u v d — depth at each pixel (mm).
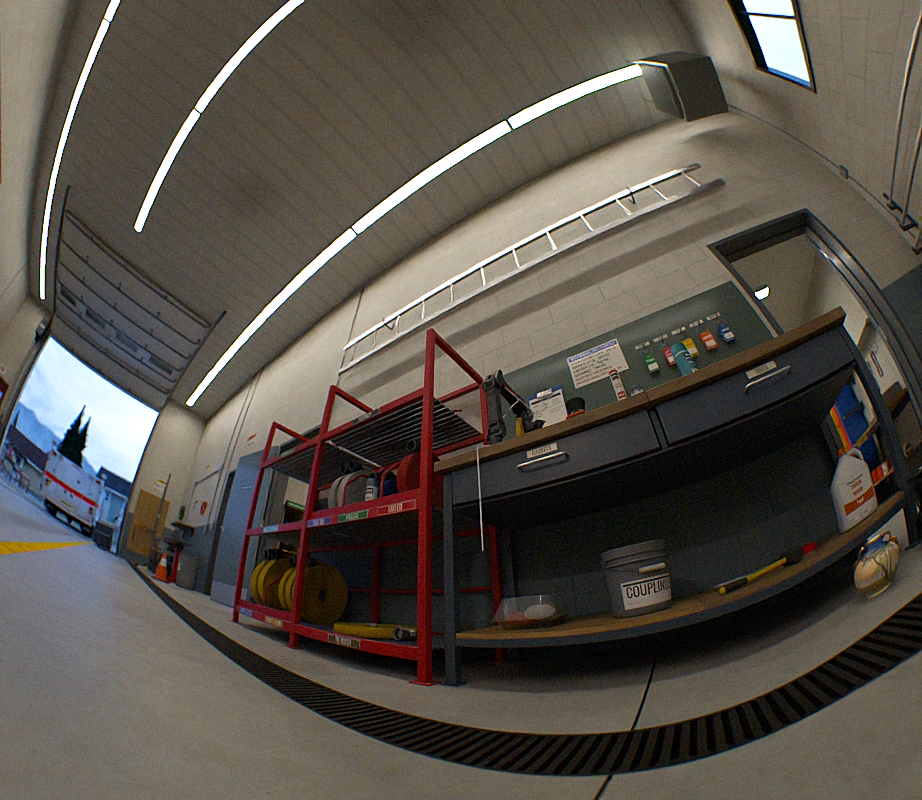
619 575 925
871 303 875
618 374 1714
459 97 2771
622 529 1393
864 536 361
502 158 3388
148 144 2323
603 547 1403
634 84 2412
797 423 860
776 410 763
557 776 251
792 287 2547
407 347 3232
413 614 1777
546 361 2129
